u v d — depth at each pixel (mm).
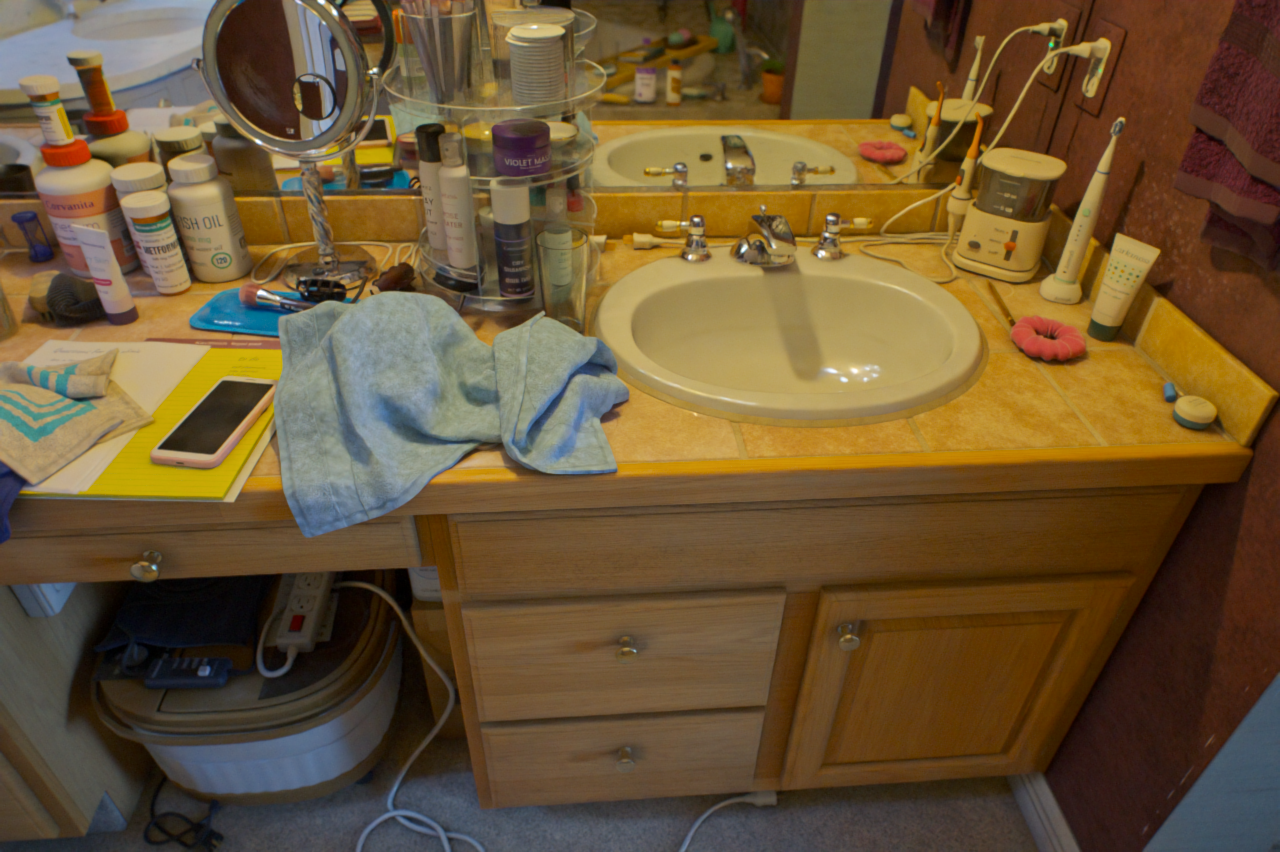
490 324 1140
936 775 1349
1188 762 1073
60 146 1142
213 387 978
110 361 1008
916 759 1333
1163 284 1090
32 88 1083
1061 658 1191
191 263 1207
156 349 1057
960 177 1265
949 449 945
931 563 1043
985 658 1172
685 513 959
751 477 910
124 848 1379
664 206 1334
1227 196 887
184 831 1391
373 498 871
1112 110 1181
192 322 1118
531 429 918
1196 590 1049
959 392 1031
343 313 917
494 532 951
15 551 911
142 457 890
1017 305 1214
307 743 1299
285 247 1307
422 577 1314
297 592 1346
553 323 1016
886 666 1165
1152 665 1135
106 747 1354
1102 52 1179
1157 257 1100
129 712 1220
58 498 846
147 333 1104
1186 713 1074
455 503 898
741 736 1237
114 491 847
